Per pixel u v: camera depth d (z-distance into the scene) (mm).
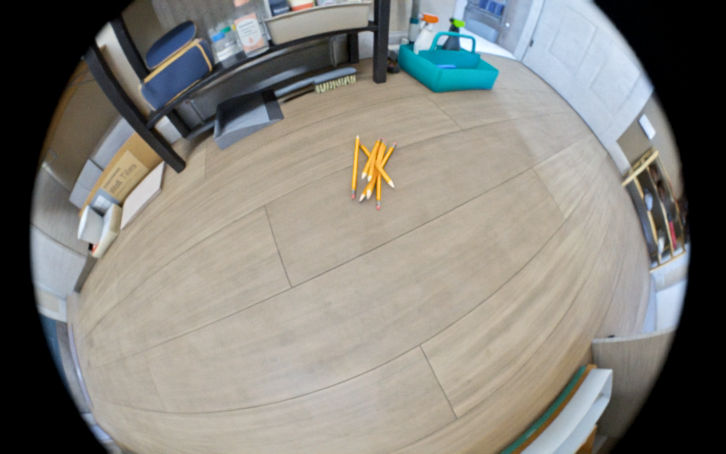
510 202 401
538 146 477
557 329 291
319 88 539
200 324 322
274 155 457
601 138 549
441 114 502
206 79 297
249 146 476
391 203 402
